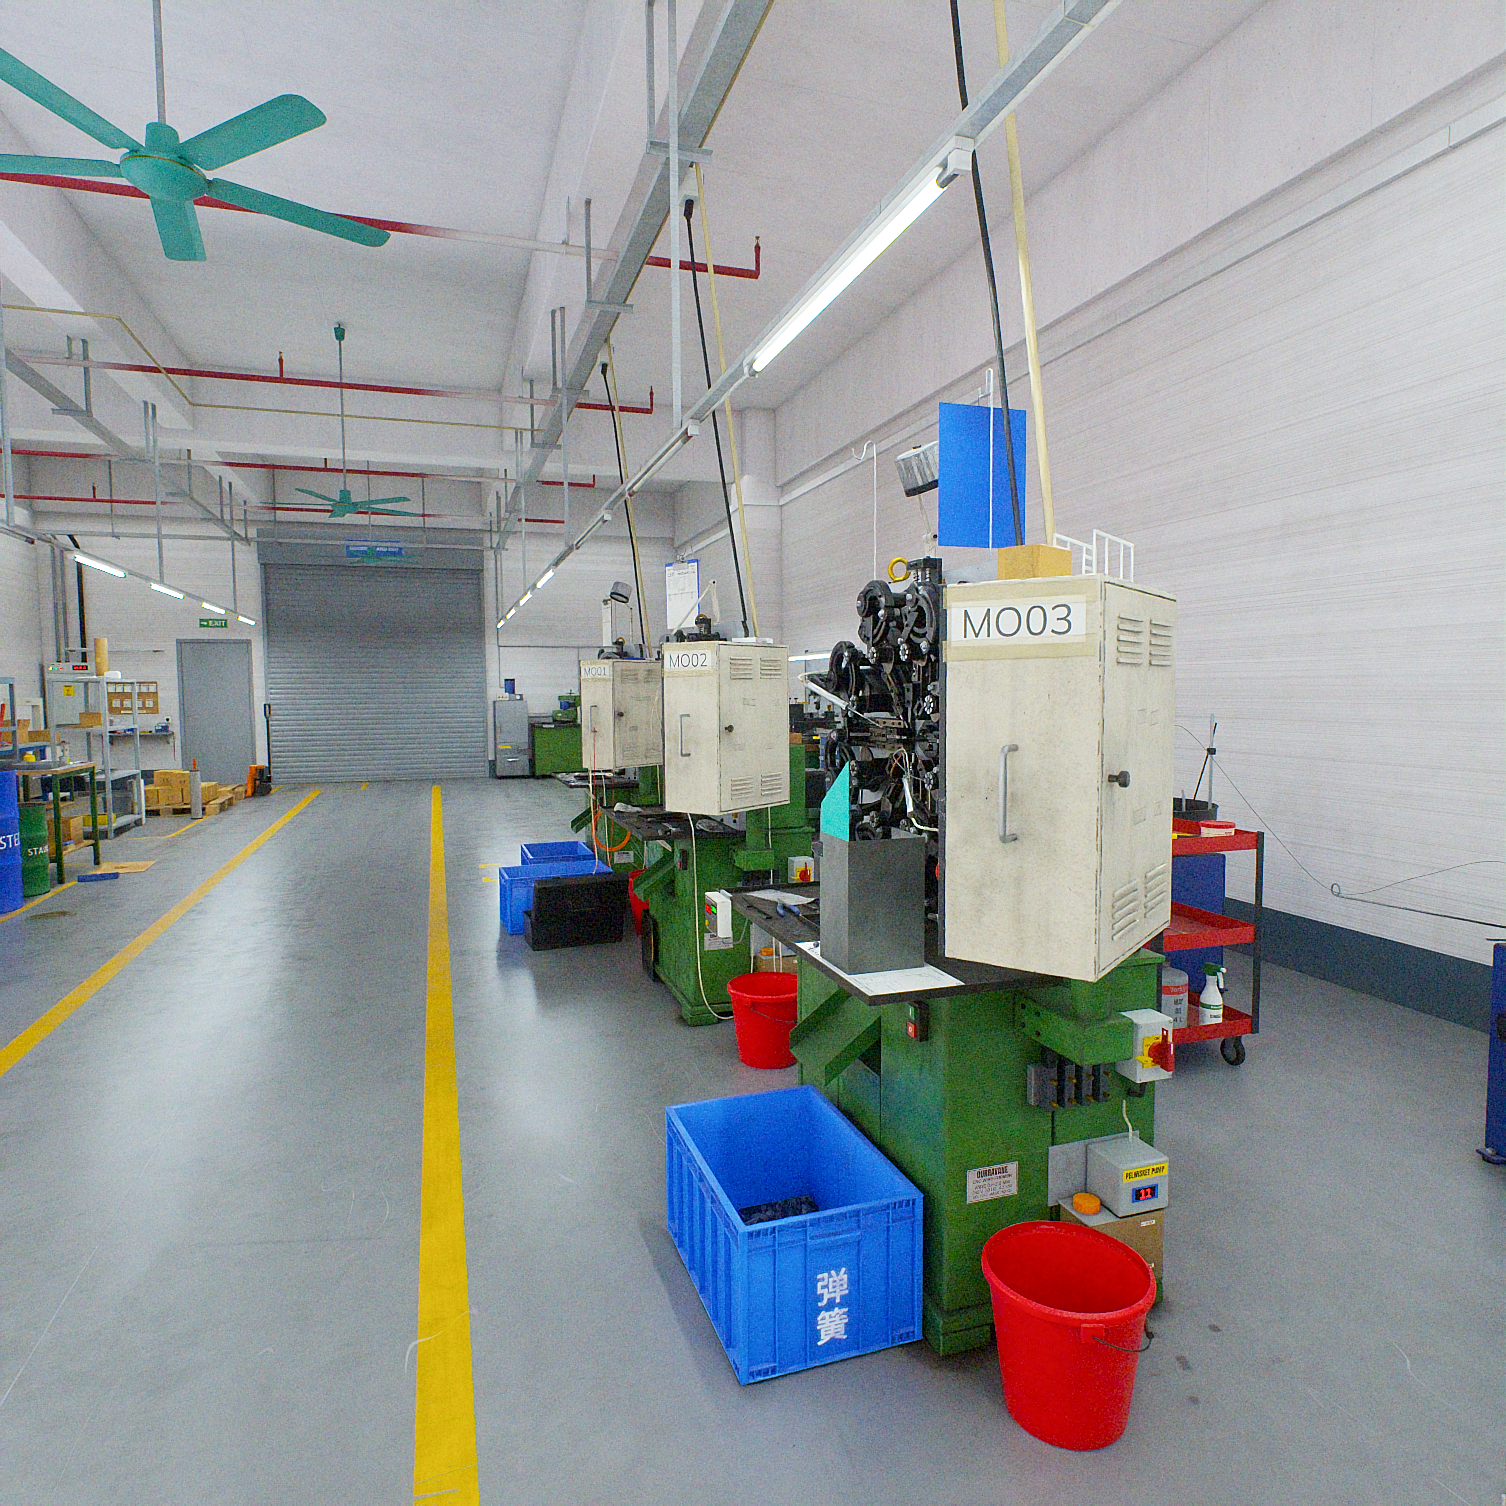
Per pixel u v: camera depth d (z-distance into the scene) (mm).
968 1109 1984
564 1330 2073
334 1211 2553
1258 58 4603
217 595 13934
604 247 5628
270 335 8703
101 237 6806
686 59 4926
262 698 14198
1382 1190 2621
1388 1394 1869
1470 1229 2431
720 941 3956
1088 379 5957
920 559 2313
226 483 11929
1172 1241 2388
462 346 9016
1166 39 4800
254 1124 3070
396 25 4659
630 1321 2101
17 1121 3104
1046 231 6202
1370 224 4159
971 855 1565
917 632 2217
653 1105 3189
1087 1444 1732
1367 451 4201
